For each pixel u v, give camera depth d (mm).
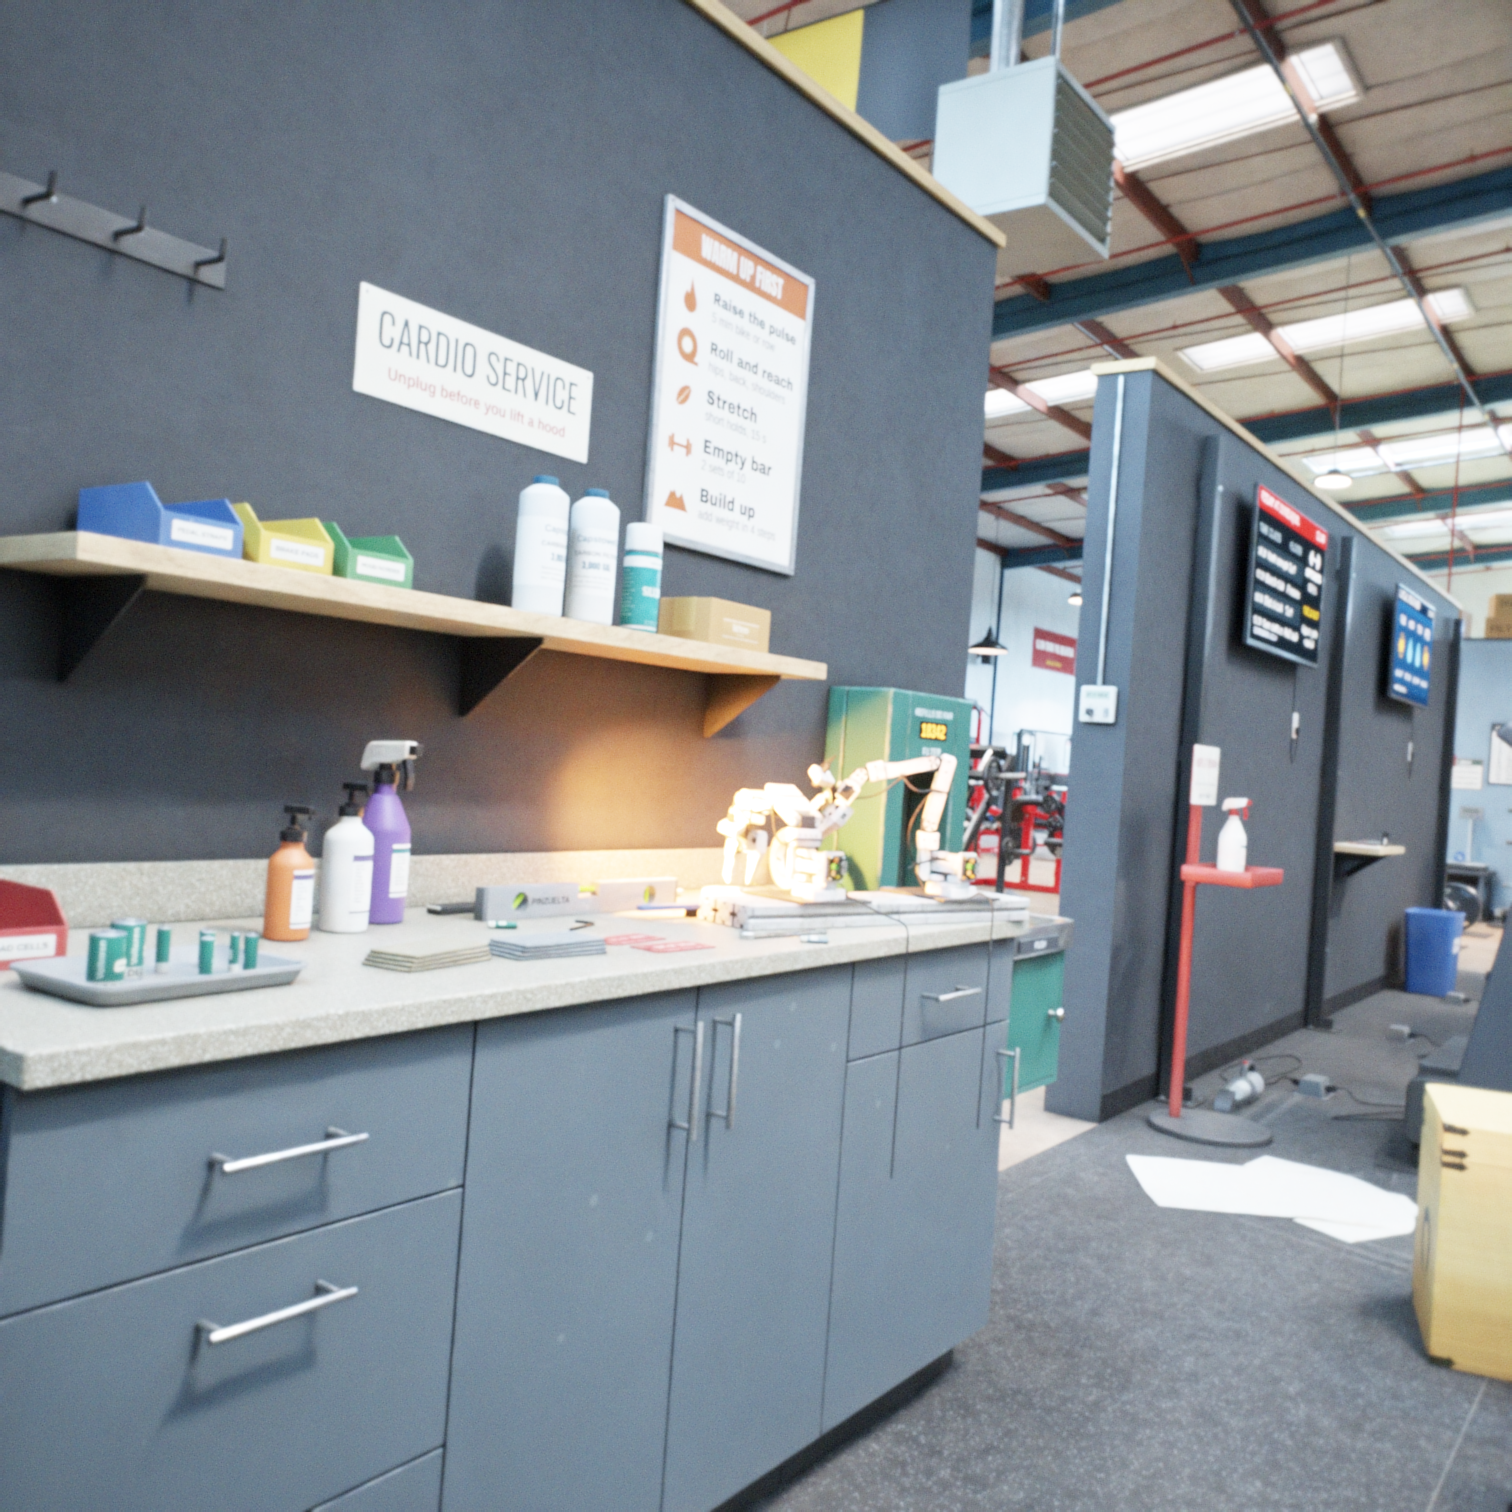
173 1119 1211
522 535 2149
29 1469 1125
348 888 1806
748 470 2782
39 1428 1130
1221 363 16697
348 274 1984
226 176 1820
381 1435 1424
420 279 2090
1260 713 5890
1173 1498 2231
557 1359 1637
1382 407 17926
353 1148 1373
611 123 2413
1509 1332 2787
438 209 2111
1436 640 9133
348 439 2000
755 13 9458
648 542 2351
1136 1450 2381
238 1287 1275
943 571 3501
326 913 1806
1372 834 7858
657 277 2535
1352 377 17214
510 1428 1579
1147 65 9586
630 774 2552
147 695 1770
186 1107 1221
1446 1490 2325
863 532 3174
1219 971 5619
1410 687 8087
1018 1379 2623
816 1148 2085
